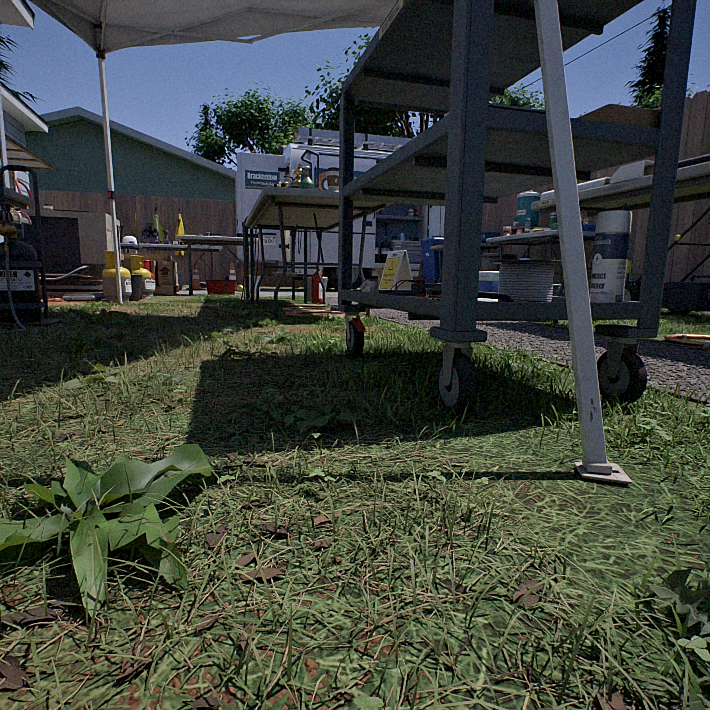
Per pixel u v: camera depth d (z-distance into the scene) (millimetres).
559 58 675
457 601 405
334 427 854
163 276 6036
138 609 384
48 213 4742
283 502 572
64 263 4862
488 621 382
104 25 3362
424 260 7665
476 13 790
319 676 328
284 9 3243
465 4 788
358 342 1573
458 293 860
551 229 4749
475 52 800
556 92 675
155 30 3418
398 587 414
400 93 1530
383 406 992
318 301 4820
